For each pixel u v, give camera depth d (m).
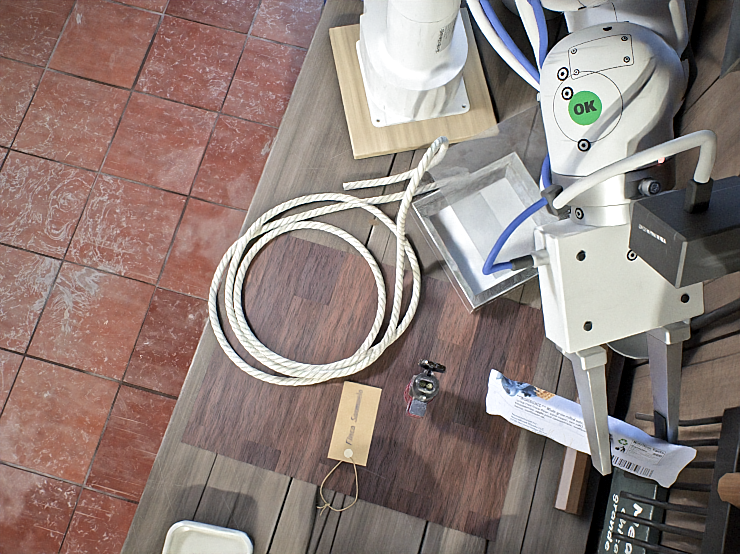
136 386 1.631
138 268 1.705
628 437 0.513
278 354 0.810
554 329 0.475
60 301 1.680
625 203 0.419
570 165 0.428
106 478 1.573
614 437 0.518
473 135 0.874
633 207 0.377
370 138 0.870
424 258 0.844
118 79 1.842
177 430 0.786
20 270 1.699
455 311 0.826
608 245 0.447
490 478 0.776
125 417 1.610
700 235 0.342
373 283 0.834
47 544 1.534
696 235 0.342
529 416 0.552
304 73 0.909
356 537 0.759
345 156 0.878
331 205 0.852
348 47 0.904
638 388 0.786
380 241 0.849
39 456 1.584
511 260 0.452
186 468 0.775
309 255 0.842
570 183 0.433
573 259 0.444
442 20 0.718
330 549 0.755
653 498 0.632
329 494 0.770
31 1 1.901
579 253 0.442
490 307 0.828
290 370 0.794
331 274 0.836
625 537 0.584
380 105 0.873
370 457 0.780
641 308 0.466
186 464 0.776
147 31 1.881
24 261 1.706
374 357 0.793
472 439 0.787
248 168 1.779
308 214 0.848
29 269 1.700
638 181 0.416
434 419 0.792
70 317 1.670
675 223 0.353
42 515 1.550
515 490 0.774
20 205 1.744
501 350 0.815
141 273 1.702
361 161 0.877
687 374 0.671
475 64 0.900
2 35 1.872
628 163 0.364
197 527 0.739
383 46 0.815
